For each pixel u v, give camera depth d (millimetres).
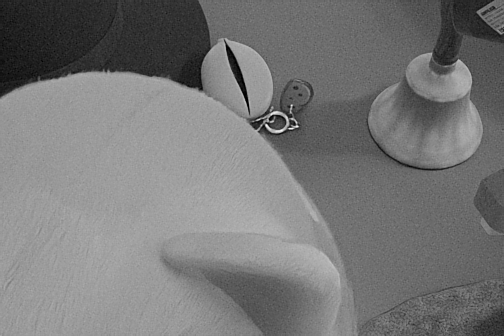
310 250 240
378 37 596
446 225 492
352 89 564
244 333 272
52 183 278
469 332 438
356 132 539
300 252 239
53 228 267
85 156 287
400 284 468
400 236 488
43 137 292
